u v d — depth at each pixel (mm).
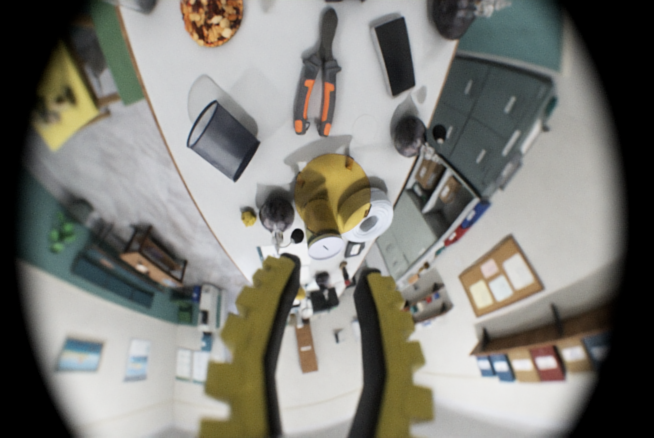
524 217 479
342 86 186
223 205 300
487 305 784
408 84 174
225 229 357
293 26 107
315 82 176
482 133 560
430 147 197
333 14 96
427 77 169
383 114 231
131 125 422
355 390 1960
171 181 905
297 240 312
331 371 2215
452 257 1328
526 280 435
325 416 1625
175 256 1662
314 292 919
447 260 1407
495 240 767
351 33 123
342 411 1694
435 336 1459
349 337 2676
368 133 260
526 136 285
